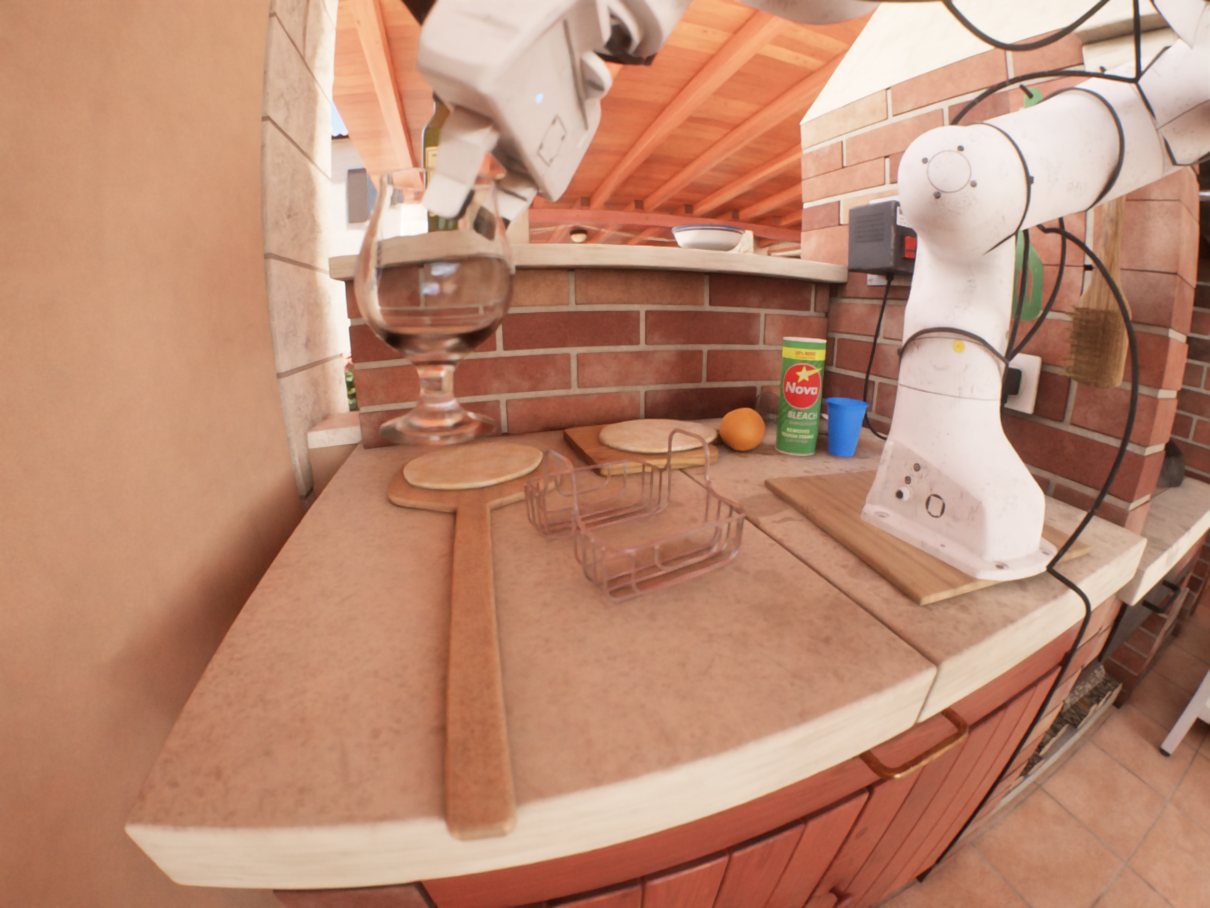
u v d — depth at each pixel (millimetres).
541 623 335
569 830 208
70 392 255
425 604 353
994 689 413
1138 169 224
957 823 607
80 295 258
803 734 236
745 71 2252
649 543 341
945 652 278
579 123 259
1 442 183
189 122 377
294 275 783
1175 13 126
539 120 196
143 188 321
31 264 197
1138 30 147
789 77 2267
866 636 304
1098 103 218
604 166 3885
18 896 105
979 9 477
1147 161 215
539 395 845
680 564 364
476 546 424
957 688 289
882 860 523
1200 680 971
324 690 257
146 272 350
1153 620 923
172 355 412
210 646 436
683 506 534
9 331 185
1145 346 374
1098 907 514
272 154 626
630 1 176
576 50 177
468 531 453
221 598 481
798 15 183
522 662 294
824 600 351
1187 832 552
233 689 245
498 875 269
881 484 466
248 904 337
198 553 445
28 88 144
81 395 268
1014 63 419
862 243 731
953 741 330
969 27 166
